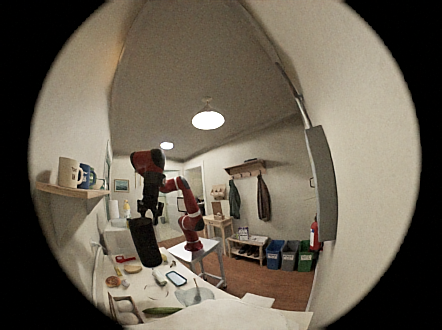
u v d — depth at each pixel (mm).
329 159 392
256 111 1581
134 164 456
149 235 300
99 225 542
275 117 1751
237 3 253
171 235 2811
